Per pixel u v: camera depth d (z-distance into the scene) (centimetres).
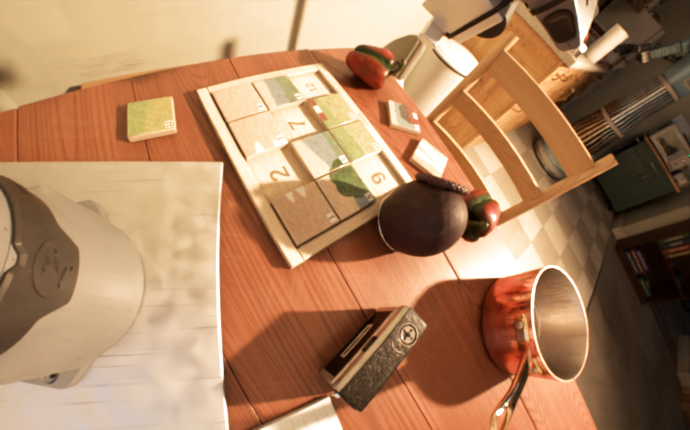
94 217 19.0
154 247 22.9
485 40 106.8
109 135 25.8
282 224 29.0
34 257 9.7
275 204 28.6
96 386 16.6
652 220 197.9
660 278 200.8
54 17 39.1
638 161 206.7
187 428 18.0
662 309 234.1
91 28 46.0
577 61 81.1
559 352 31.3
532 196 55.3
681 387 192.6
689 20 142.8
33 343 10.8
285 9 72.4
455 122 143.3
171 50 64.2
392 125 41.7
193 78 33.0
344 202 31.7
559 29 15.0
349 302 28.8
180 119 29.9
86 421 15.2
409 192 26.6
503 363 30.1
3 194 9.2
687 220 167.6
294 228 28.3
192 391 19.4
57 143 23.0
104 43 50.8
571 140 45.4
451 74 100.4
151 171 25.5
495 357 30.9
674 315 249.3
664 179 190.2
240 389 21.6
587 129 171.0
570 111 276.9
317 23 84.1
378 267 31.7
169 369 19.4
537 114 49.6
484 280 37.0
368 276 30.8
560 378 26.1
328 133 35.1
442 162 42.0
